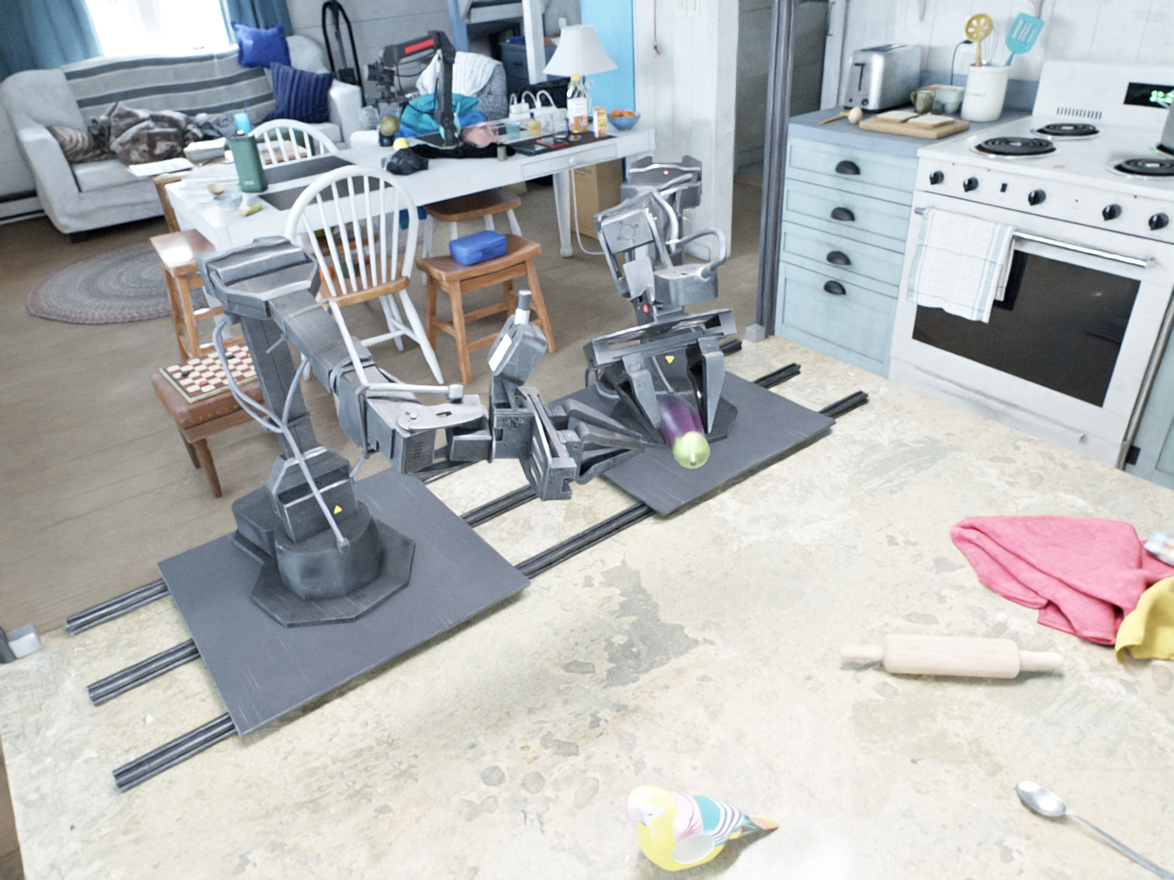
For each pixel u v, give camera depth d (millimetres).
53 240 5531
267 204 3046
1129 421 2284
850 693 927
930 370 2710
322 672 971
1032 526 1118
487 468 1365
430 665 1005
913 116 2674
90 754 925
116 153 5494
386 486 1292
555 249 4707
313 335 791
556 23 6726
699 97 4032
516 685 969
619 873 770
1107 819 783
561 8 6605
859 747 867
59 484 2925
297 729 936
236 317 913
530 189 5826
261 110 6210
